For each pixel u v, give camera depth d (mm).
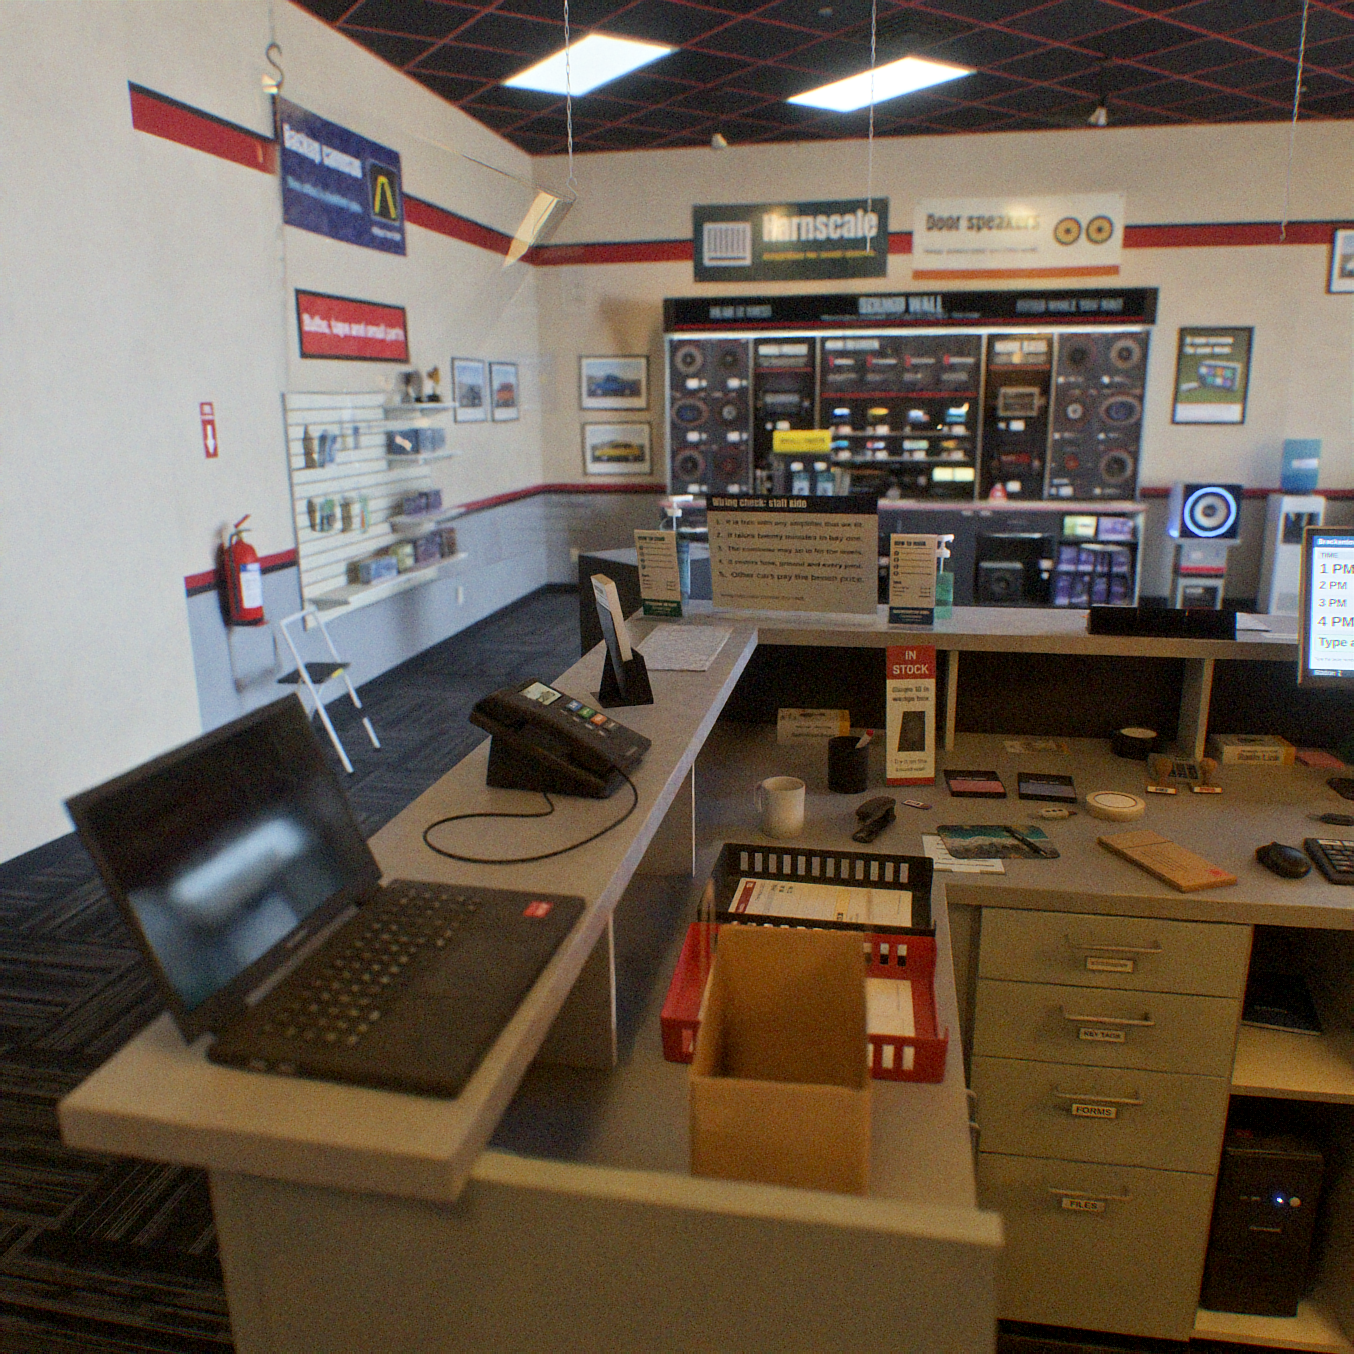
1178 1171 1886
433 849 1286
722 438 9126
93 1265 2256
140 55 4386
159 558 4680
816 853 1815
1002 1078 1902
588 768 1429
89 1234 2342
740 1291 782
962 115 7901
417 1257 831
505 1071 873
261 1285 871
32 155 3934
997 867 1888
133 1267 2251
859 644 2467
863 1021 1017
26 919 3798
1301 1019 2015
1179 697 2545
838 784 2247
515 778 1475
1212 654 2327
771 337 8850
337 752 5589
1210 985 1790
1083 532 8549
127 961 3509
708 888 974
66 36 4028
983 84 7098
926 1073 1290
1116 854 1933
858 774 2237
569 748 1466
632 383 9437
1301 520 8462
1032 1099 1901
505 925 1066
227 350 5075
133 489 4514
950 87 7168
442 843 1307
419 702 6495
